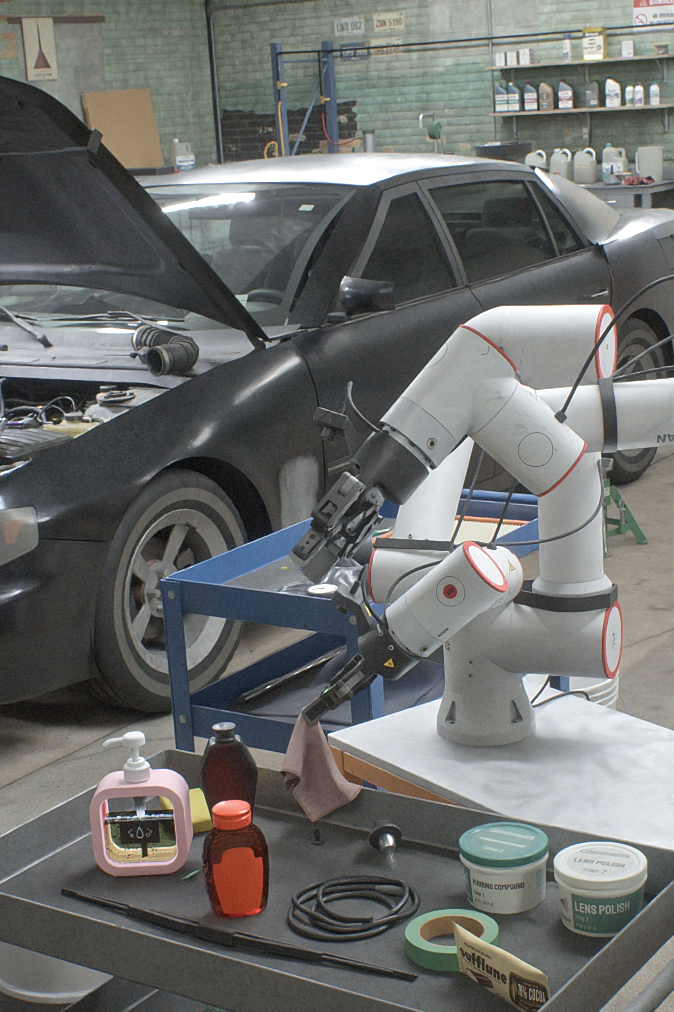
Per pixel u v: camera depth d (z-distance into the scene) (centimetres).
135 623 500.0
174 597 332.7
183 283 529.8
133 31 1463.9
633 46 1320.2
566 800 237.2
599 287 709.4
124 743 217.6
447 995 186.5
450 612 216.0
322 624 314.6
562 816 232.2
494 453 188.1
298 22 1494.3
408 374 593.1
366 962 193.2
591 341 240.6
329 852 223.2
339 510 179.8
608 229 743.5
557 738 259.4
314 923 203.8
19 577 456.1
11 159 519.2
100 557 471.7
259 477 526.4
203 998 189.2
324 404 553.8
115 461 481.7
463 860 205.4
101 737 497.5
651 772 244.7
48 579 460.6
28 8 1363.2
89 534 468.7
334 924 202.5
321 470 554.3
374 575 229.9
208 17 1537.1
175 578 336.4
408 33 1436.9
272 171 650.0
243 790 221.0
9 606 453.8
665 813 231.0
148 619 506.9
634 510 710.0
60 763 479.7
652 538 666.4
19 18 1355.1
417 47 1435.4
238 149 1560.4
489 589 214.6
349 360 567.2
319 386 552.3
